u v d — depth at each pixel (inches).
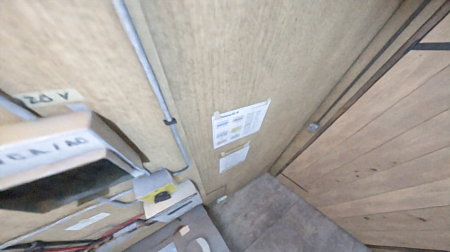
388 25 21.47
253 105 17.65
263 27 10.47
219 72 11.25
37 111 6.46
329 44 17.20
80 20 5.26
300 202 59.20
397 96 24.24
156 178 14.54
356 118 30.60
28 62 5.31
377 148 30.24
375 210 37.42
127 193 14.57
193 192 19.95
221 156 24.10
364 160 33.49
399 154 27.82
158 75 8.23
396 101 24.62
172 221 36.38
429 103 21.91
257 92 16.21
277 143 40.44
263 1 9.09
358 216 42.60
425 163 25.54
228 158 26.75
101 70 6.65
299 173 56.12
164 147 13.24
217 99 13.40
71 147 6.00
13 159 5.16
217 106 14.14
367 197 37.41
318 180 48.35
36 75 5.65
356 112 30.07
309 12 11.84
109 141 7.21
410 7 19.31
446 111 21.05
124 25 5.68
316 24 13.37
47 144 5.42
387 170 30.76
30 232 11.43
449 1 17.03
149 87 8.44
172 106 10.36
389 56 22.86
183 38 8.12
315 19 12.82
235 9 8.52
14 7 4.39
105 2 5.28
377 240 41.44
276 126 28.86
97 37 5.81
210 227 35.07
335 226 51.22
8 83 5.41
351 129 32.45
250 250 45.41
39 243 12.90
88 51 5.96
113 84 7.32
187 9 7.27
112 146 7.22
